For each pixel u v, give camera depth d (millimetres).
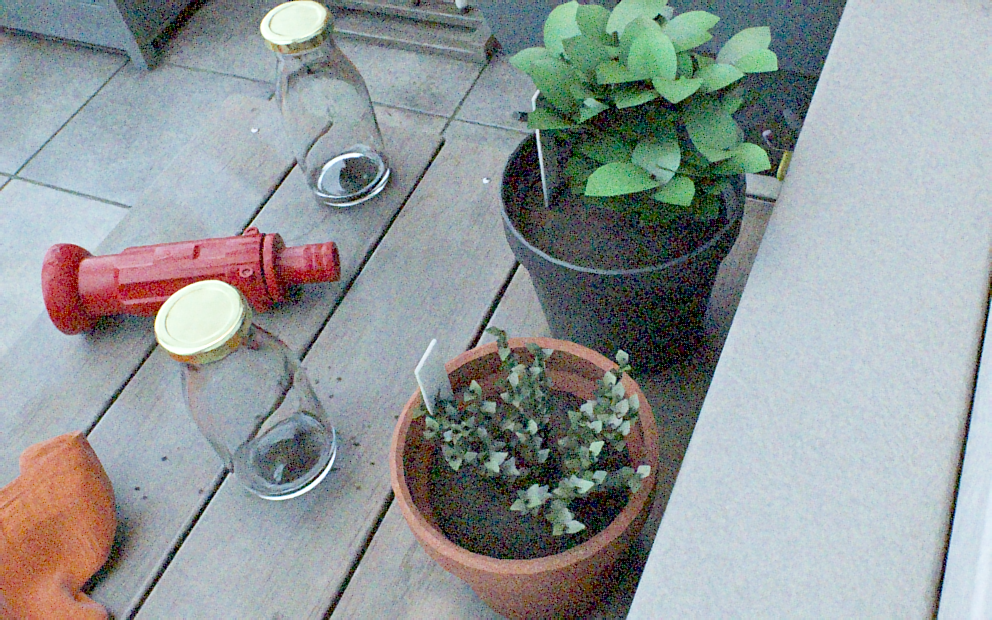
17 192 2081
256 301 611
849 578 343
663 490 512
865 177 462
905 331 404
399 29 2227
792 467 372
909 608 333
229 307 448
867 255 432
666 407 544
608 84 424
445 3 2283
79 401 601
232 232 679
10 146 2187
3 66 2396
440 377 403
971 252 426
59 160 2133
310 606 497
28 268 1928
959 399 382
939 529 350
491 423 396
